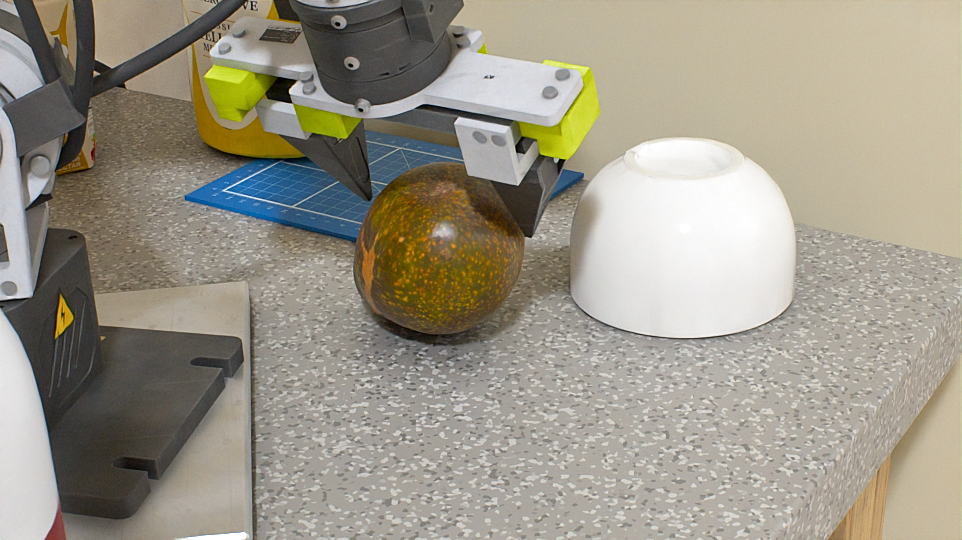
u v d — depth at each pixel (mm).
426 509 580
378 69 590
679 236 683
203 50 904
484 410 646
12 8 578
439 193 659
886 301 724
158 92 1133
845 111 827
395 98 601
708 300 689
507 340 701
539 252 786
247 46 648
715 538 557
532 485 593
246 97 645
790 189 864
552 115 579
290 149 896
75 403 612
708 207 687
